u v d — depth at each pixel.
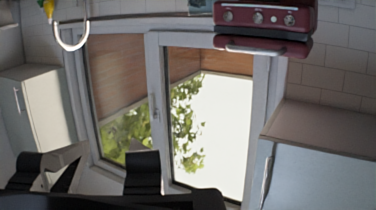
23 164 0.132
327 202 0.603
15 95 1.244
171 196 0.119
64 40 1.410
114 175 1.685
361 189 0.541
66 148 0.176
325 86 0.803
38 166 0.132
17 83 1.267
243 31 0.475
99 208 0.097
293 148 0.606
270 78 0.960
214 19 0.491
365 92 0.733
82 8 1.233
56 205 0.095
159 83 1.202
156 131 1.318
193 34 1.030
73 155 0.178
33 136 1.368
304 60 0.811
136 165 0.136
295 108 0.812
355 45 0.703
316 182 0.602
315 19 0.539
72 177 0.174
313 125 0.696
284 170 0.639
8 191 0.113
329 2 0.691
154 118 1.242
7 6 1.091
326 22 0.728
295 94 0.868
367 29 0.663
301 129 0.677
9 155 1.728
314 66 0.800
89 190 1.882
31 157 0.134
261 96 0.980
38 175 0.129
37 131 1.378
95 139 1.710
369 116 0.735
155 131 1.322
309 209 0.637
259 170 0.677
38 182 0.128
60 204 0.095
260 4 0.437
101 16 1.184
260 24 0.450
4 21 1.072
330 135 0.637
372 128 0.657
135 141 0.196
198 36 1.022
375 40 0.660
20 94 1.286
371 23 0.648
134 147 0.177
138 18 1.045
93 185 1.813
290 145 0.608
